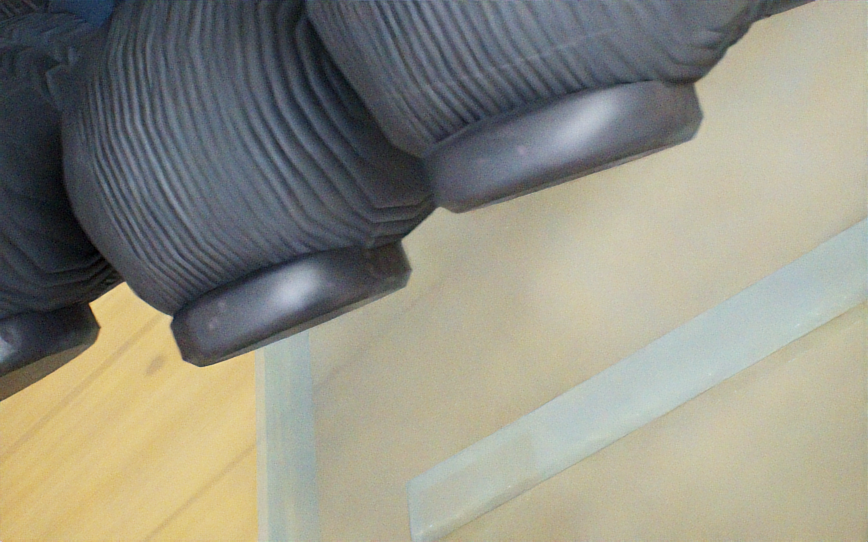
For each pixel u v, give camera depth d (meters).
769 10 0.065
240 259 0.059
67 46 0.074
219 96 0.057
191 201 0.057
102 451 0.257
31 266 0.065
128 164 0.058
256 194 0.057
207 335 0.060
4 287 0.065
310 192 0.058
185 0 0.059
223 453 0.237
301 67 0.058
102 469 0.253
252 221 0.058
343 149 0.059
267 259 0.059
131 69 0.058
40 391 0.280
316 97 0.058
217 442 0.240
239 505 0.227
